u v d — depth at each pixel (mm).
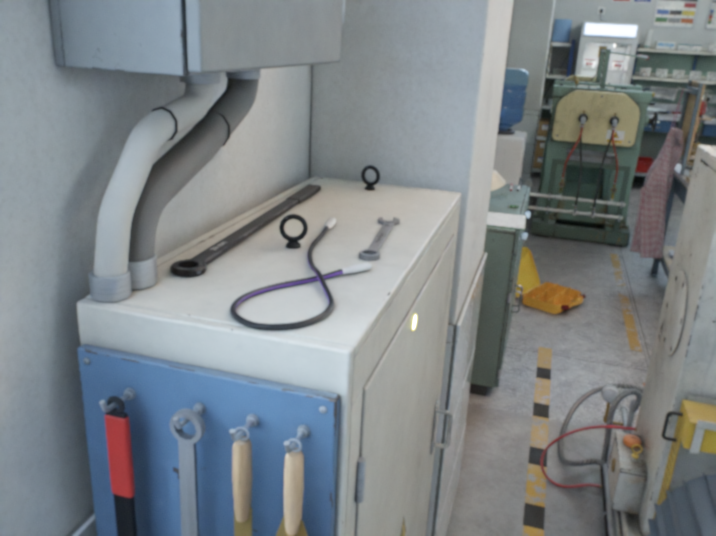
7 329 714
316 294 824
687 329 1754
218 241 974
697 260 1755
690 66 7434
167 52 683
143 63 694
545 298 4167
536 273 4363
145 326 746
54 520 835
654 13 7373
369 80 1439
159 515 811
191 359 742
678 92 7549
